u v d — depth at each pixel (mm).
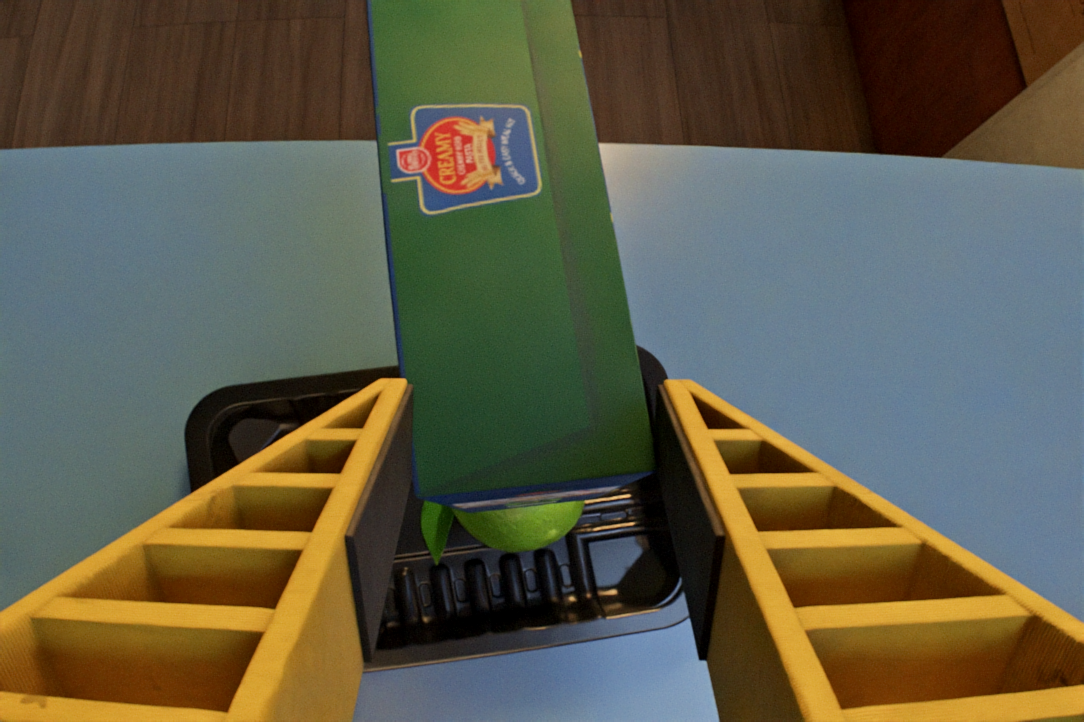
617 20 1479
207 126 1358
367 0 158
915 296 454
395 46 155
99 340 406
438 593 390
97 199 422
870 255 457
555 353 142
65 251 414
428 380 140
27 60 1357
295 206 432
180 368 407
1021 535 428
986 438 439
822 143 1460
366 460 109
